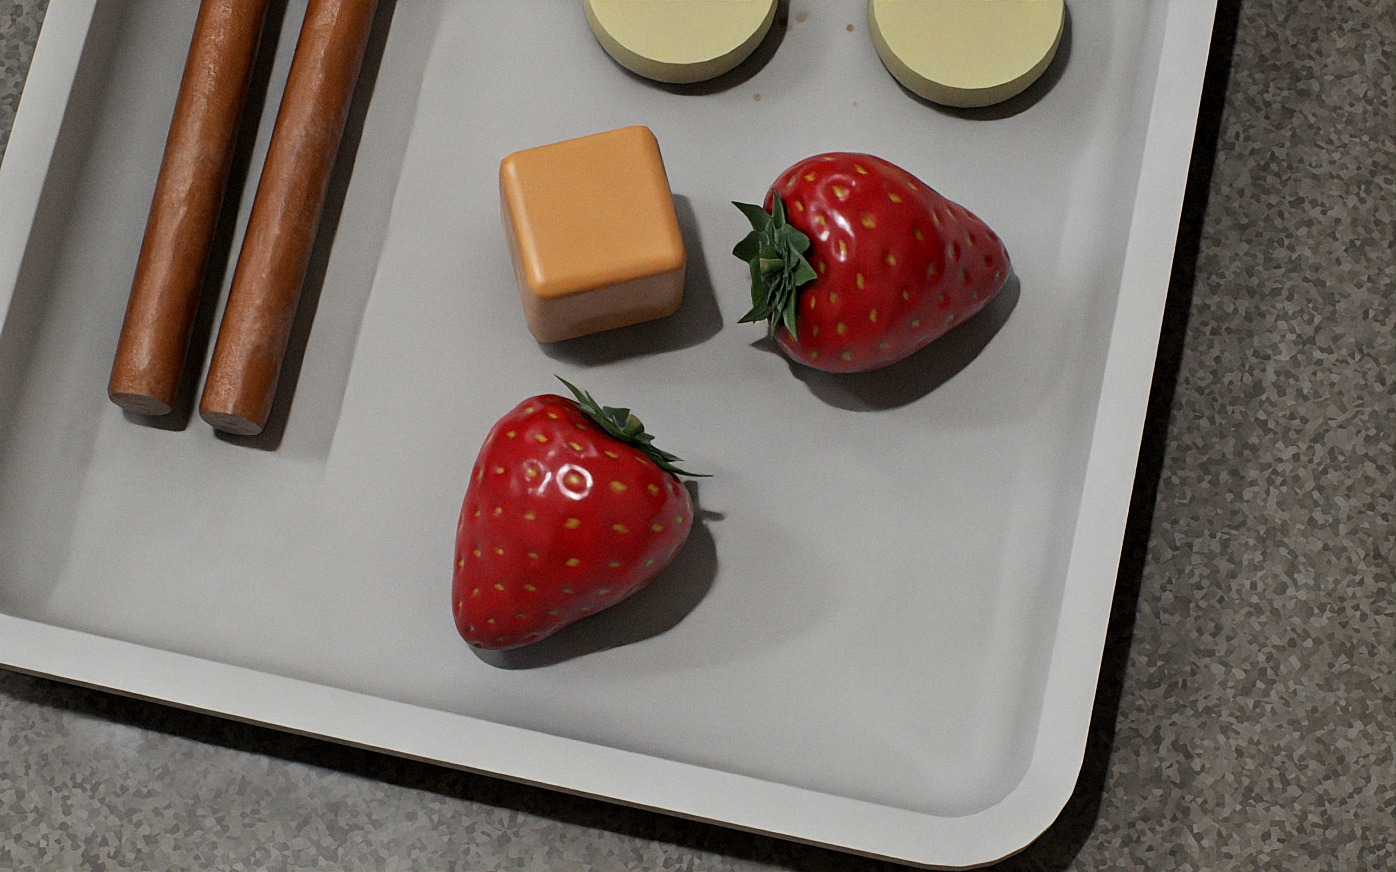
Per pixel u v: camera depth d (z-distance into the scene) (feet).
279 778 1.830
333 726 1.778
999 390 1.895
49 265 1.878
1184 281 1.921
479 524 1.794
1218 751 1.847
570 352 1.895
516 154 1.832
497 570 1.789
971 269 1.852
